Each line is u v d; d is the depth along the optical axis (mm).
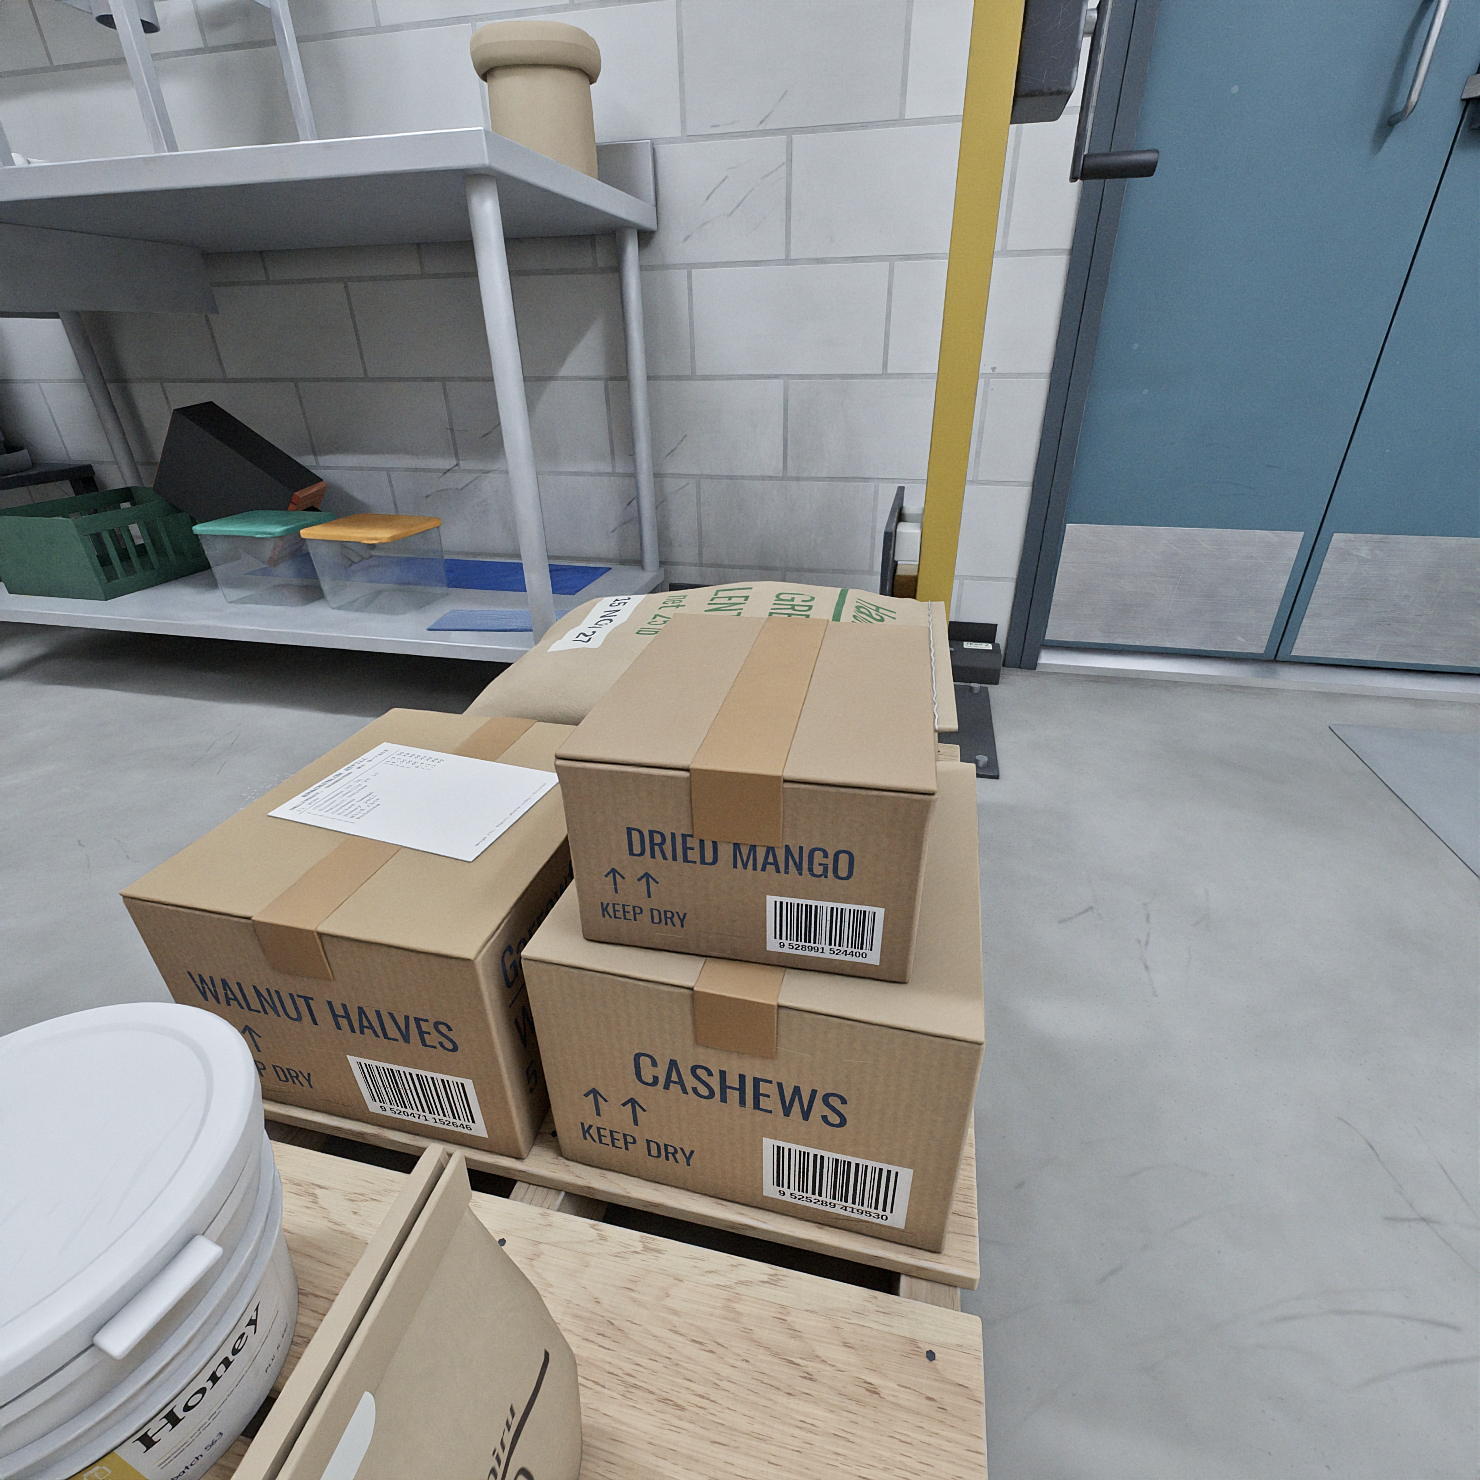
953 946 445
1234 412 1493
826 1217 491
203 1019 416
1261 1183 661
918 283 1415
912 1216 467
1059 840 1118
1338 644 1643
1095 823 1156
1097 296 1351
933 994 413
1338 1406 523
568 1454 348
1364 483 1497
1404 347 1387
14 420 2037
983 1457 393
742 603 882
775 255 1447
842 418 1554
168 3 1488
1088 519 1644
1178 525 1609
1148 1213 640
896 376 1495
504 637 1349
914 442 1544
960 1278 473
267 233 1424
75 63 1580
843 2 1256
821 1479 386
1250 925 951
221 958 506
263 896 494
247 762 1363
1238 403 1484
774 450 1615
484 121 1456
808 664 495
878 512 1625
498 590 1608
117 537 2100
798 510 1662
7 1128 363
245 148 979
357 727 1483
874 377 1505
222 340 1791
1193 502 1582
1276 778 1266
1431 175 1274
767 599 888
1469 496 1468
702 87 1353
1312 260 1360
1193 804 1199
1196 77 1285
